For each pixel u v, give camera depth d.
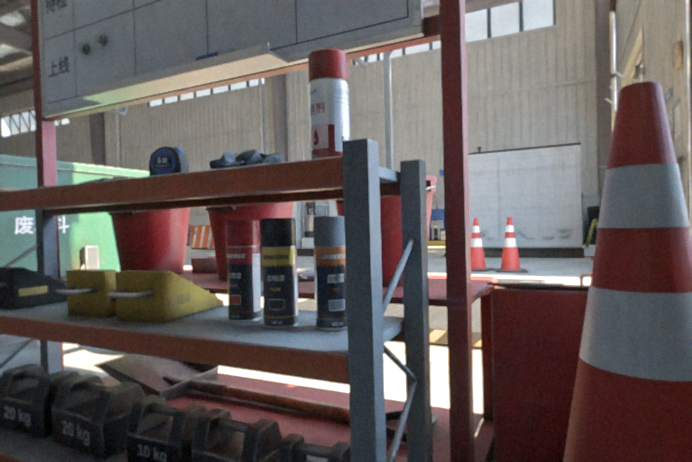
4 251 1.768
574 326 0.834
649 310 0.550
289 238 0.809
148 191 0.799
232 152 0.782
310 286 1.097
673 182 0.564
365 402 0.619
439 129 13.243
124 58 1.212
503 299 0.888
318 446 0.813
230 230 0.866
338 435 1.100
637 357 0.551
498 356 0.895
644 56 7.109
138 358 1.546
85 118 20.370
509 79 12.367
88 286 0.962
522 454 0.880
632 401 0.549
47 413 1.107
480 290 0.967
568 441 0.638
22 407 1.128
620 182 0.587
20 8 15.322
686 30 4.325
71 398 1.080
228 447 0.894
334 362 0.642
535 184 7.463
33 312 1.040
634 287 0.561
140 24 1.182
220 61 0.970
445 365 1.958
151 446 0.942
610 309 0.580
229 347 0.726
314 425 1.159
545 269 5.669
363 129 14.335
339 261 0.777
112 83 1.124
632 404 0.549
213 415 0.912
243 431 0.879
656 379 0.539
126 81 1.101
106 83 1.134
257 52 0.926
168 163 0.874
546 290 0.854
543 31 11.962
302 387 1.435
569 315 0.837
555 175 7.327
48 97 1.364
